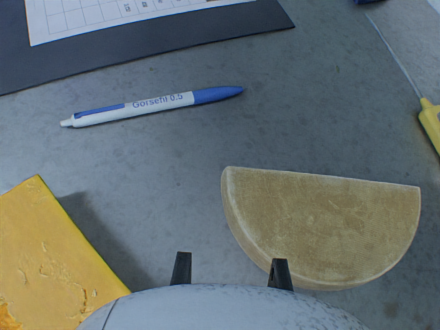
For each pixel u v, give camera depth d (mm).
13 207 171
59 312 154
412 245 240
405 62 328
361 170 261
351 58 315
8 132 229
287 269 92
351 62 313
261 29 307
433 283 229
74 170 225
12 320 151
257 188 209
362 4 359
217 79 277
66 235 170
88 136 238
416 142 284
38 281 158
